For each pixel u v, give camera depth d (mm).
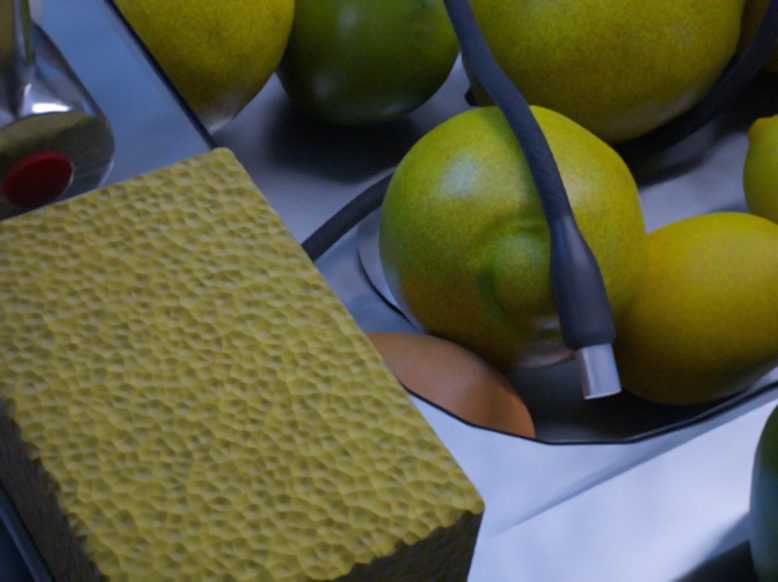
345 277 582
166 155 383
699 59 580
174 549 281
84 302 311
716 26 580
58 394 298
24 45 319
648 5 568
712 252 526
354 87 585
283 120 623
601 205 488
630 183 507
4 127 322
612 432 550
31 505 304
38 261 316
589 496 336
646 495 337
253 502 288
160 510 286
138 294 313
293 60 592
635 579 326
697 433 347
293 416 300
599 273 466
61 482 287
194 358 305
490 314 486
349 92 587
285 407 301
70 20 406
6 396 297
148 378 302
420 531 288
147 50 407
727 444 345
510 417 488
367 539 286
